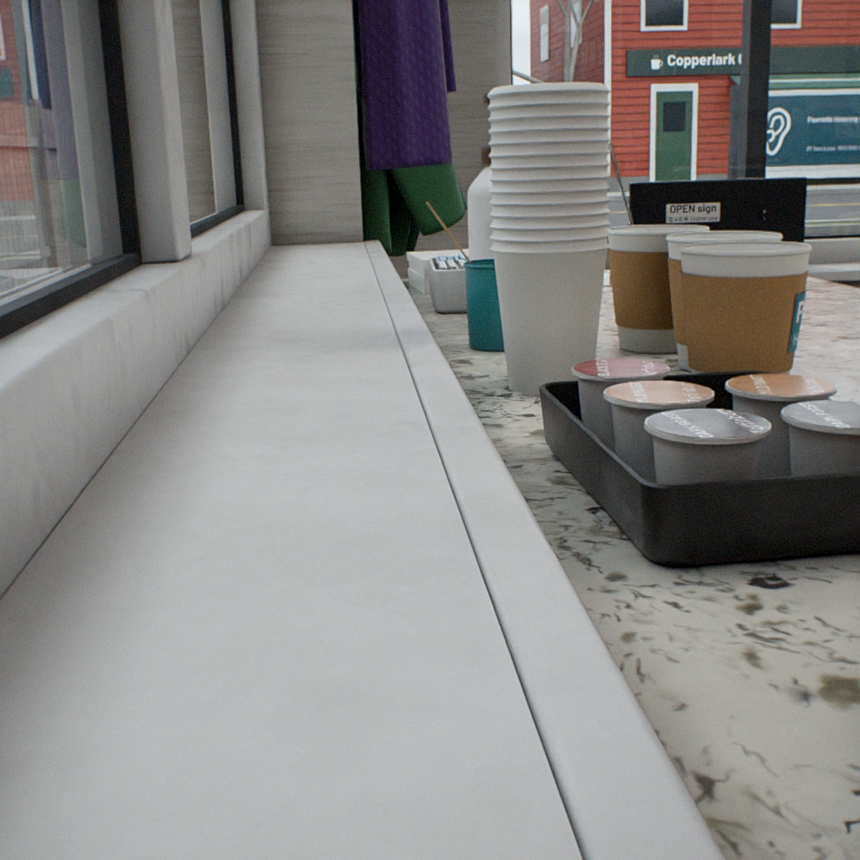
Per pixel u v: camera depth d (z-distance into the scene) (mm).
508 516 331
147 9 623
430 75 1540
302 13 1403
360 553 304
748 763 266
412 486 365
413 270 1292
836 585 373
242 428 454
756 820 243
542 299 665
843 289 1144
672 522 383
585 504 469
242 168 1394
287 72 1420
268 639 251
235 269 955
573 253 654
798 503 386
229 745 205
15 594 283
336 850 173
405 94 1535
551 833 175
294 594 277
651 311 798
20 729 214
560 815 180
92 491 372
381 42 1522
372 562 297
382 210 1780
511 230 661
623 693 220
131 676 235
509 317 684
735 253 605
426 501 349
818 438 407
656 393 465
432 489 361
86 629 260
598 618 353
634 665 320
